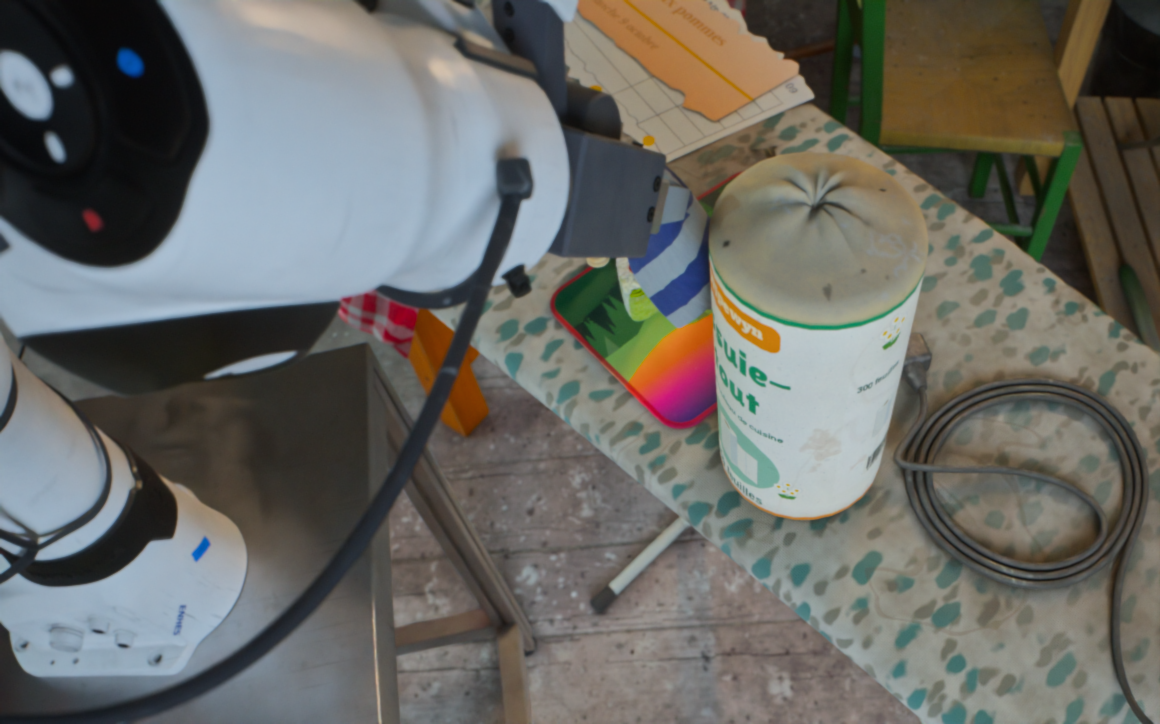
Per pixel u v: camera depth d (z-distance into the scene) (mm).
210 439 772
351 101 216
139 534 611
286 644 716
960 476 667
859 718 1513
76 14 175
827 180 449
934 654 623
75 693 694
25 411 495
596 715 1494
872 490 659
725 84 787
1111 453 681
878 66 1222
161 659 699
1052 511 662
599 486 1623
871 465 621
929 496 656
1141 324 1499
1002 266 734
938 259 732
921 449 666
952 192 1892
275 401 787
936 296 720
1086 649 630
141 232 194
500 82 282
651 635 1540
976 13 1441
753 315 459
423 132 242
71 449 542
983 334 710
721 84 787
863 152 769
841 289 444
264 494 757
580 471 1631
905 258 451
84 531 575
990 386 687
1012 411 688
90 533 579
